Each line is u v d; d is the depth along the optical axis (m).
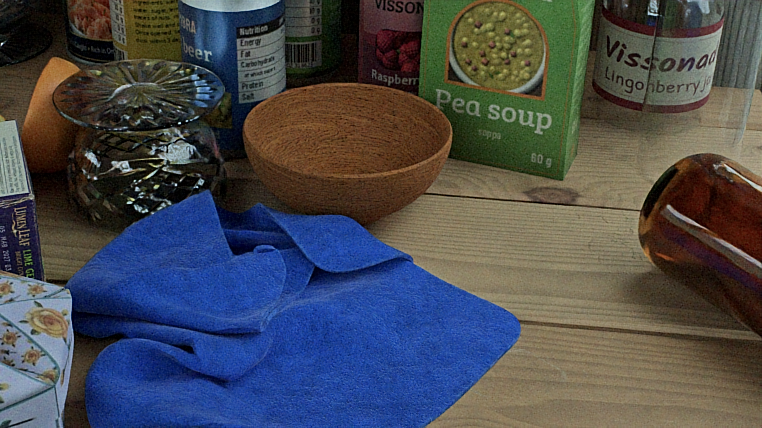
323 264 0.593
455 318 0.583
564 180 0.718
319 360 0.547
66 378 0.477
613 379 0.547
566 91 0.688
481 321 0.581
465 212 0.680
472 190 0.704
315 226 0.608
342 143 0.705
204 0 0.675
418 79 0.753
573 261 0.637
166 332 0.521
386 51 0.746
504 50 0.690
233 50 0.686
